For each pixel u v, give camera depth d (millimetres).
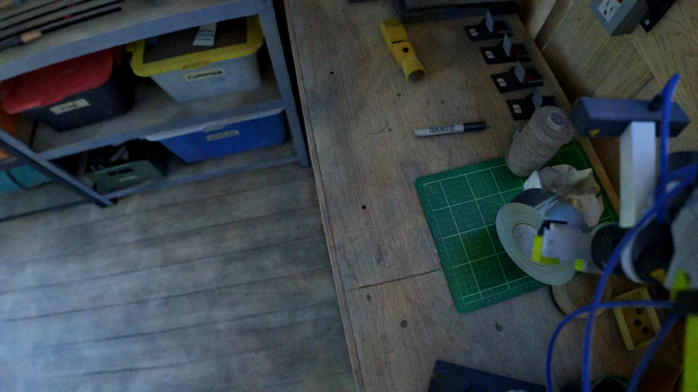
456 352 500
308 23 765
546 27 723
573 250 339
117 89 1022
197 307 1360
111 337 1297
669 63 447
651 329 501
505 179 610
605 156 672
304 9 785
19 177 1263
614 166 651
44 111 960
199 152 1417
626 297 524
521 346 502
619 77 592
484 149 638
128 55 1181
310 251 1461
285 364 1282
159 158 1439
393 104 676
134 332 1310
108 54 944
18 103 882
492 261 552
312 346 1311
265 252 1457
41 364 1232
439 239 567
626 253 283
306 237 1485
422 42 744
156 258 1437
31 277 1381
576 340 503
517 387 470
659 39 454
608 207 590
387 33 717
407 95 685
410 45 705
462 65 719
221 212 1525
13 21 779
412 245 566
